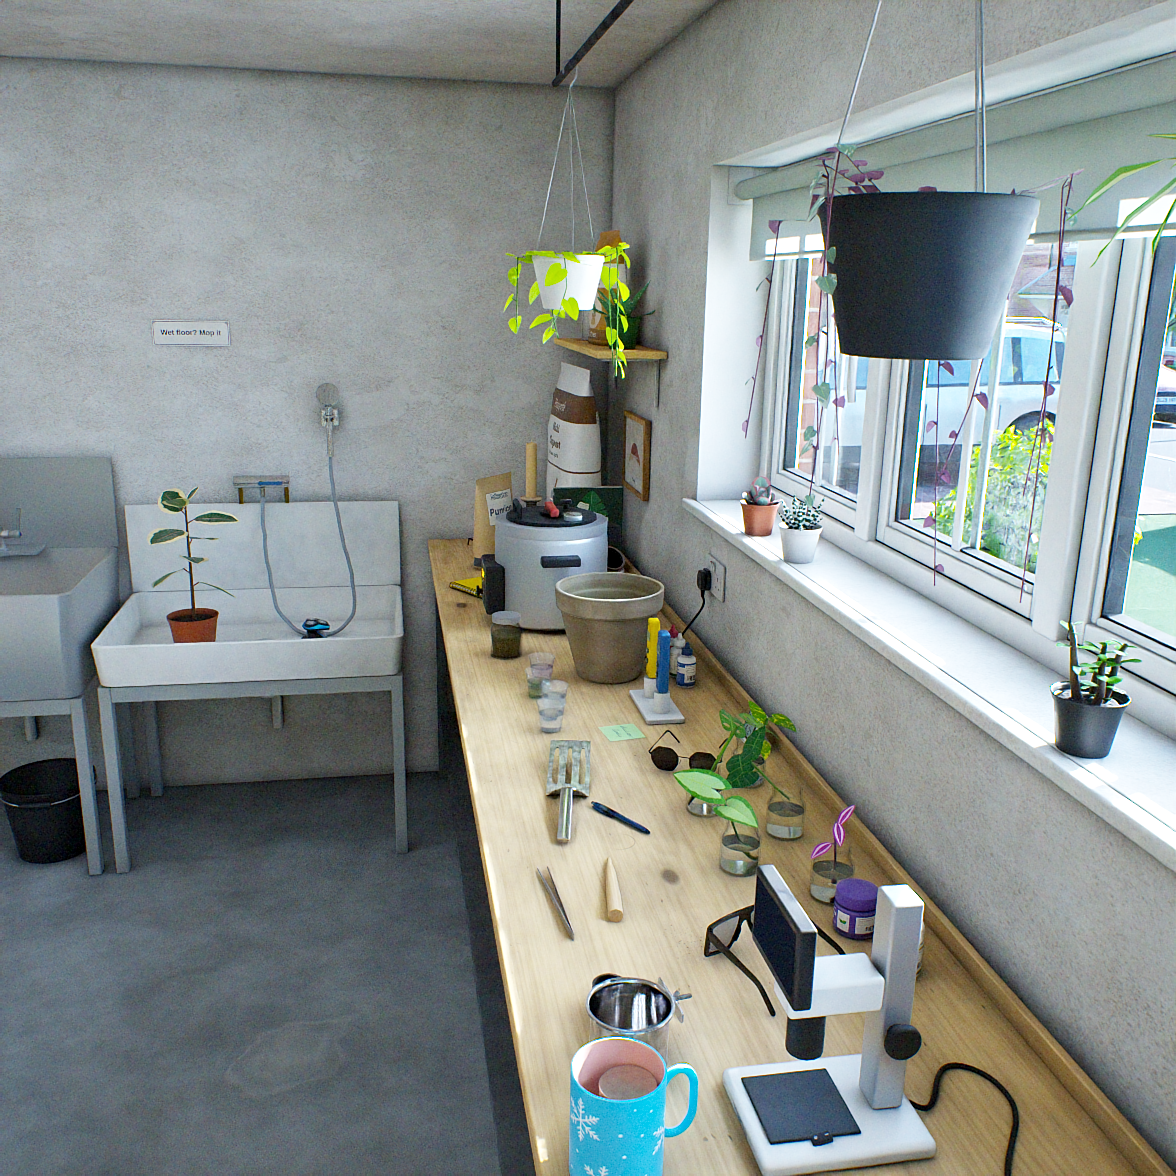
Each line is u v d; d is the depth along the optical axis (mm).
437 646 3990
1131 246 1422
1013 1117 1209
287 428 3757
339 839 3658
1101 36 1252
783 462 2737
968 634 1754
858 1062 1265
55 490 3646
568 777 2037
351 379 3752
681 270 2906
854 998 1138
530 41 2978
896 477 2122
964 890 1545
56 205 3454
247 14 2738
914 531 2057
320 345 3704
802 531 2158
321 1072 2577
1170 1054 1139
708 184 2644
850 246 778
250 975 2932
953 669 1588
